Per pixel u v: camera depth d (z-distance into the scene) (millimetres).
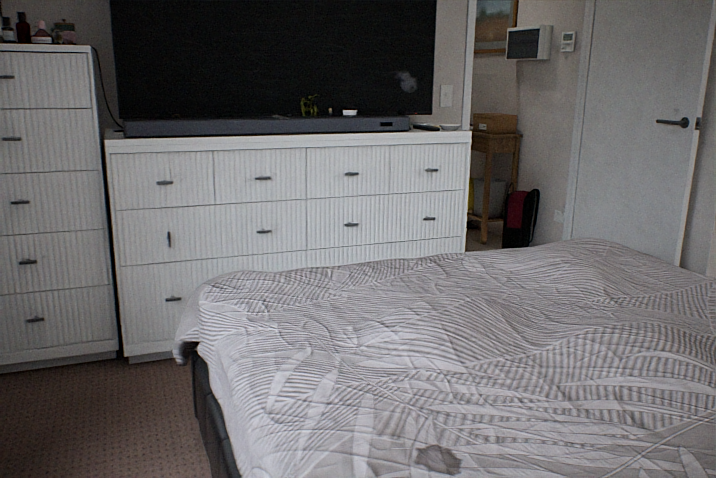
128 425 2249
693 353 1343
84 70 2408
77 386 2520
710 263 3202
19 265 2497
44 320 2582
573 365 1352
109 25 2785
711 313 1701
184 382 2563
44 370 2649
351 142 2763
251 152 2632
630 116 3424
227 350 1530
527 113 4477
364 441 1073
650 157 3311
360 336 1478
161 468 2010
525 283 1918
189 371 2656
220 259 2698
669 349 1333
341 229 2862
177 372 2646
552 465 1029
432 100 3102
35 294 2545
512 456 1055
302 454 1070
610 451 1061
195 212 2611
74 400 2414
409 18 2956
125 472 1988
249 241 2723
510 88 4642
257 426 1212
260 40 2742
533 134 4432
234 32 2696
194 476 1972
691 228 3267
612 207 3607
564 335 1458
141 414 2322
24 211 2455
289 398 1247
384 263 2096
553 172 4263
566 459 1043
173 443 2145
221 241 2680
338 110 2944
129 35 2556
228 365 1487
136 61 2589
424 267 2057
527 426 1140
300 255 2823
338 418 1155
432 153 2930
